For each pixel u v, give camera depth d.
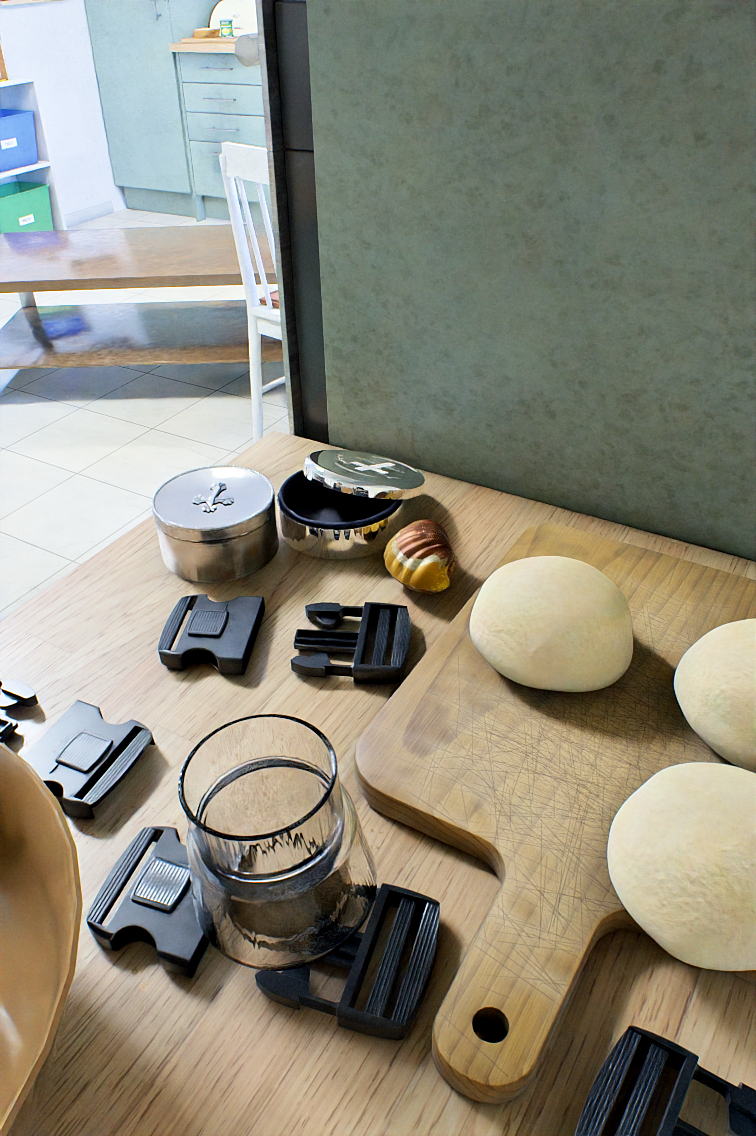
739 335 0.510
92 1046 0.329
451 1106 0.309
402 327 0.630
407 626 0.514
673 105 0.463
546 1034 0.313
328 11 0.532
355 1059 0.324
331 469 0.593
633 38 0.455
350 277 0.630
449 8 0.495
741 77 0.439
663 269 0.513
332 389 0.696
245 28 4.352
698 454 0.564
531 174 0.523
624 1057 0.311
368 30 0.526
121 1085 0.317
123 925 0.358
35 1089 0.248
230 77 4.268
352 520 0.616
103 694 0.488
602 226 0.518
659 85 0.461
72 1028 0.334
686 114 0.462
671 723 0.437
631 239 0.513
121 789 0.432
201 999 0.344
